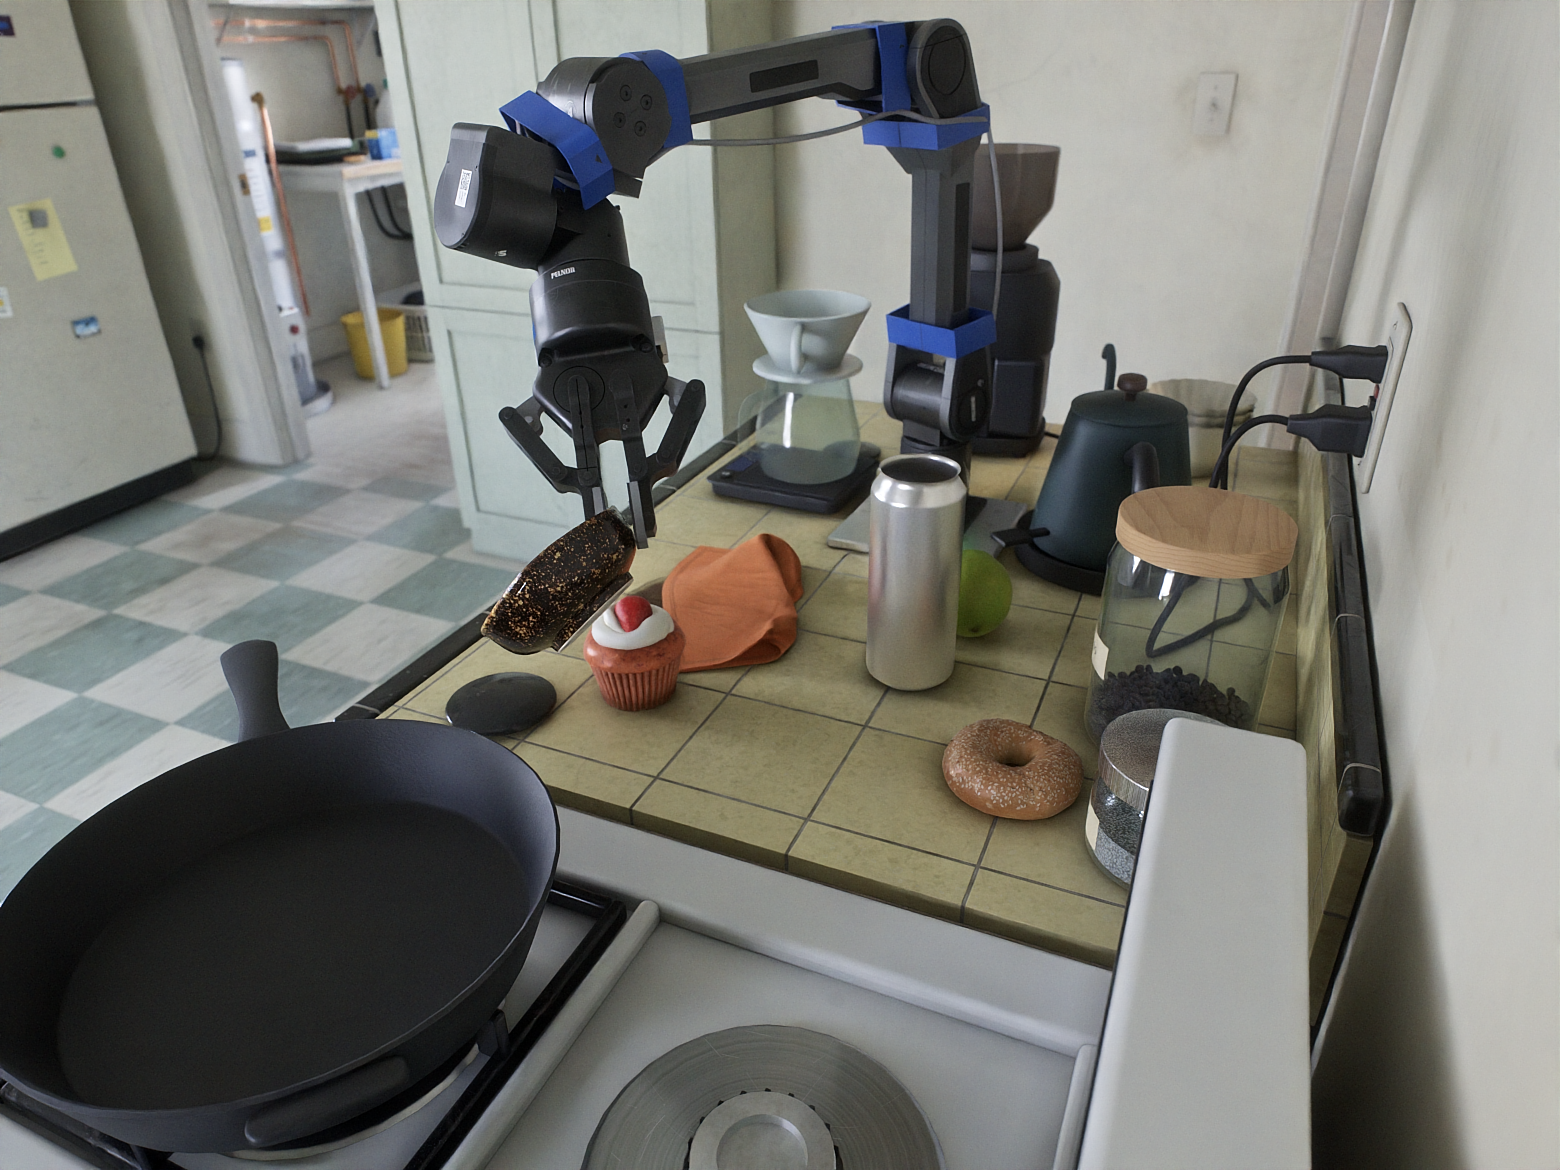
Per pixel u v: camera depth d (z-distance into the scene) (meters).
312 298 4.896
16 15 2.838
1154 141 2.211
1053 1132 0.481
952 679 0.796
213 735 2.312
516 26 2.307
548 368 0.651
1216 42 2.092
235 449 3.811
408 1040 0.424
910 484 0.705
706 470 1.185
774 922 0.579
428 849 0.589
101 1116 0.395
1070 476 0.907
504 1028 0.498
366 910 0.549
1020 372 1.150
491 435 2.860
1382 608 0.577
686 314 2.446
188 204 3.407
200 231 3.438
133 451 3.362
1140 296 2.355
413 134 2.535
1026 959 0.553
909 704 0.767
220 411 3.781
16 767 2.222
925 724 0.745
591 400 0.647
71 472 3.191
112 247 3.186
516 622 0.603
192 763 0.588
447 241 0.630
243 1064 0.468
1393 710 0.499
